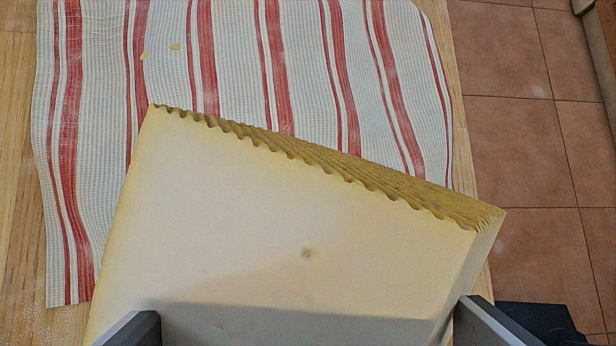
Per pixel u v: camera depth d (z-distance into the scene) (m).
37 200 0.302
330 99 0.312
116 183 0.291
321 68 0.322
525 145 1.401
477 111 1.405
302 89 0.315
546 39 1.551
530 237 1.307
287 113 0.303
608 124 1.491
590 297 1.286
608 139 1.472
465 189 0.367
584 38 1.587
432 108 0.352
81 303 0.289
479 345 0.099
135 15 0.324
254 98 0.304
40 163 0.291
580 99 1.499
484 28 1.512
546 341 1.022
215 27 0.321
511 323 0.094
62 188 0.288
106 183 0.289
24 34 0.336
